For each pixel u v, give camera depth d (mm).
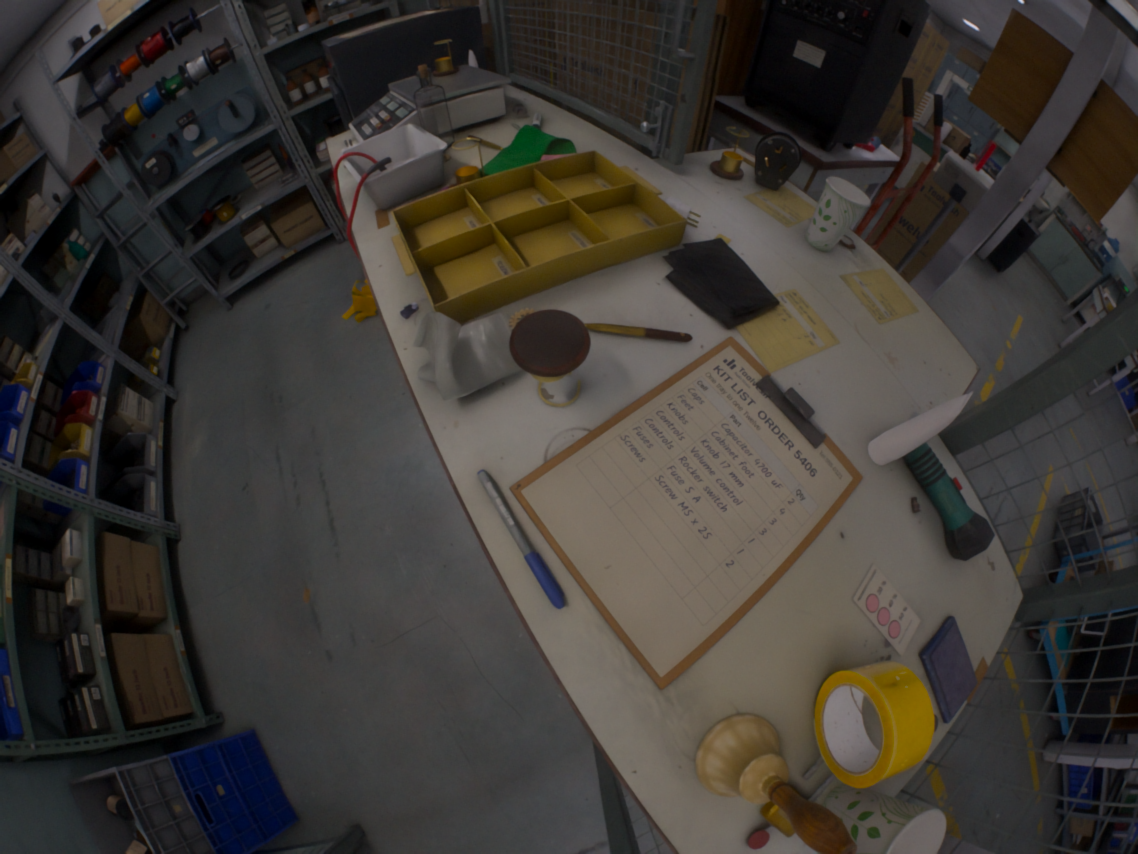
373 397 1404
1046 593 242
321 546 1173
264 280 1741
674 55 334
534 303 421
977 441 309
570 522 320
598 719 261
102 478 981
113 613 673
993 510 1198
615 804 523
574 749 945
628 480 335
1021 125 339
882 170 950
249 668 981
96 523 913
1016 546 1117
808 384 382
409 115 542
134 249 1120
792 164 487
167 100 615
